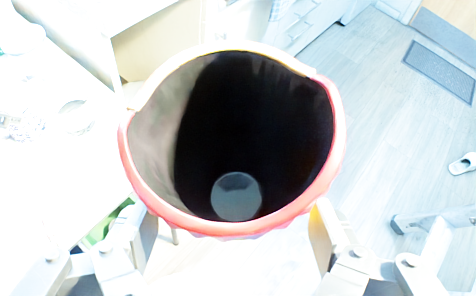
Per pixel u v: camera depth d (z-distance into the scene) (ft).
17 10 2.780
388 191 4.920
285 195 0.613
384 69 6.496
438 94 6.374
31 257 1.547
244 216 0.958
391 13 7.668
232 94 0.603
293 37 4.566
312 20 5.107
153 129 0.505
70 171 1.837
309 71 0.453
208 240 4.169
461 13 6.506
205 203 0.926
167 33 3.254
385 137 5.496
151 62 3.890
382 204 4.783
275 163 0.770
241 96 0.607
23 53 1.826
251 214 0.959
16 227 1.614
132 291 0.271
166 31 3.241
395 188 4.967
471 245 4.595
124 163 0.383
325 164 0.388
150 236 0.452
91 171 1.857
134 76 4.486
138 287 0.276
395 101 6.025
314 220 0.467
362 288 0.279
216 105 0.631
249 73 0.535
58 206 1.716
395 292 0.331
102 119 2.057
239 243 4.202
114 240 0.362
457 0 6.378
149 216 0.447
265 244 4.239
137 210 0.432
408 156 5.349
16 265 1.511
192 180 0.784
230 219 0.955
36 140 1.910
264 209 0.909
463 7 6.386
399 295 0.331
